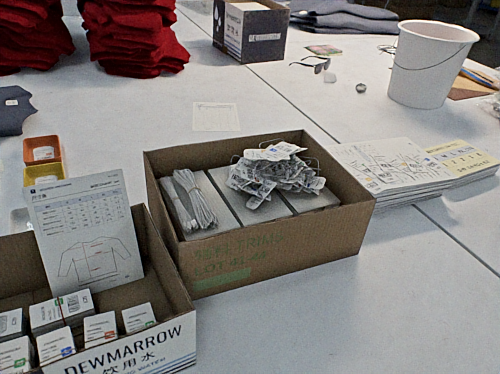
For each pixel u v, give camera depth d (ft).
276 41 5.700
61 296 2.089
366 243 2.810
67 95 4.371
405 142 3.582
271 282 2.452
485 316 2.372
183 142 3.748
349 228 2.490
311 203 2.633
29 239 2.047
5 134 3.547
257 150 2.642
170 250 2.229
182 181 2.607
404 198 3.095
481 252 2.831
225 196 2.621
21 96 4.025
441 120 4.636
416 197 3.210
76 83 4.653
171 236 2.103
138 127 3.913
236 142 2.924
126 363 1.686
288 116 4.391
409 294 2.463
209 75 5.205
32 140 3.429
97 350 1.550
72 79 4.738
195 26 7.092
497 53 18.395
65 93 4.409
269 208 2.554
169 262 1.940
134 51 4.705
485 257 2.792
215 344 2.082
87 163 3.337
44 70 4.868
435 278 2.590
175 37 5.893
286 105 4.627
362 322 2.267
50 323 1.967
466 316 2.360
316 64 5.443
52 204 2.036
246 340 2.115
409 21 4.922
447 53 4.395
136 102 4.369
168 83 4.876
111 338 1.890
